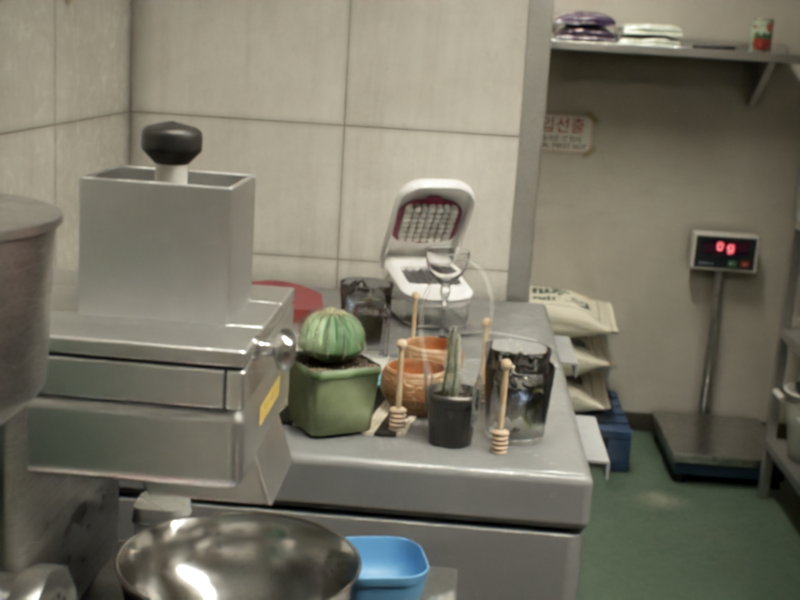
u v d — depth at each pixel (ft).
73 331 3.026
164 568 3.717
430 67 7.006
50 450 3.037
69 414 3.013
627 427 13.493
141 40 7.087
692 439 13.628
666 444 13.535
